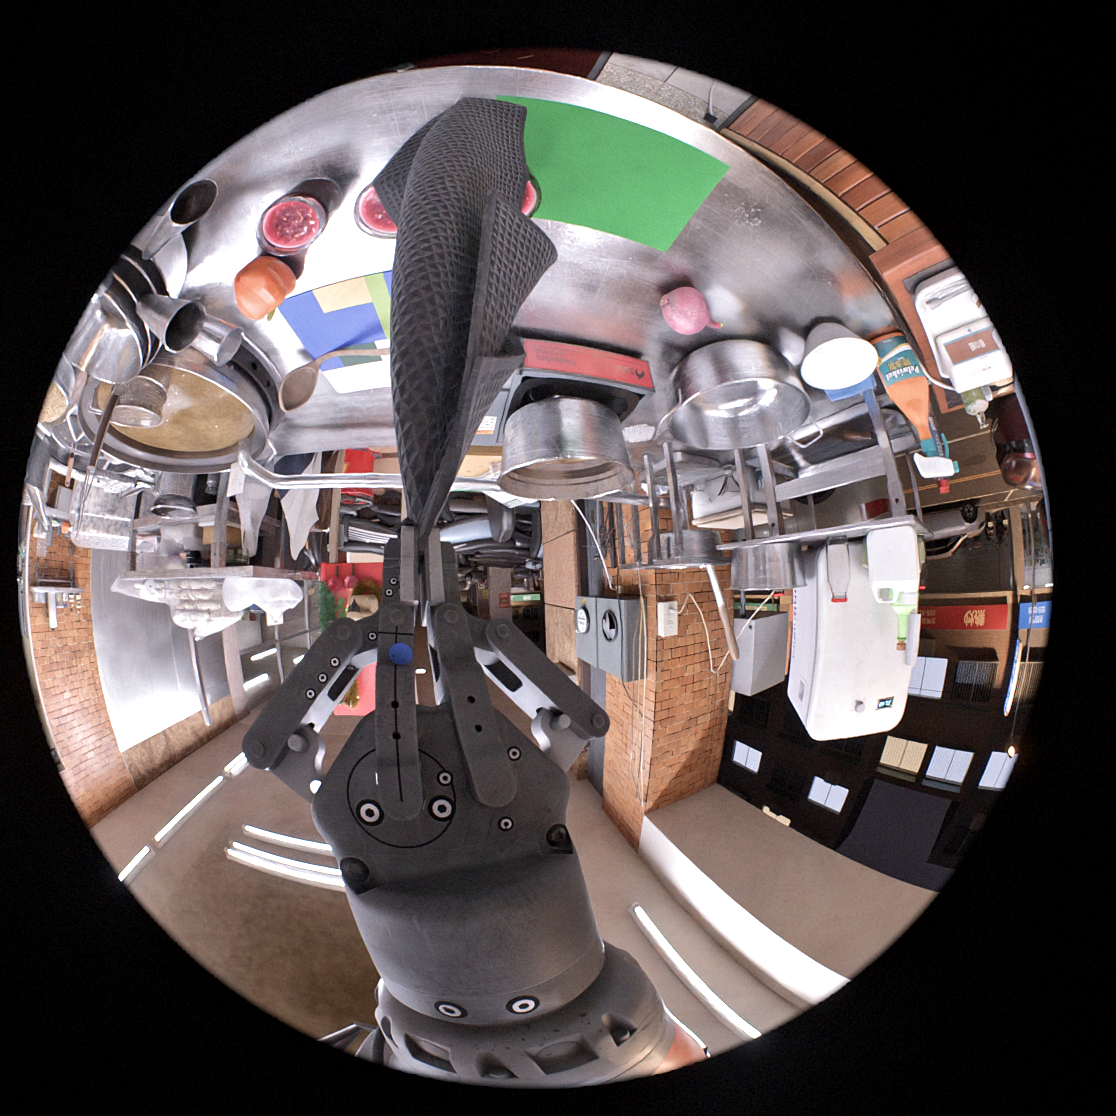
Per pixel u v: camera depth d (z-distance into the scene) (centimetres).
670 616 143.5
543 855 6.5
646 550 155.2
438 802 7.1
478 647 11.1
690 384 43.5
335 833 5.4
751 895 60.2
